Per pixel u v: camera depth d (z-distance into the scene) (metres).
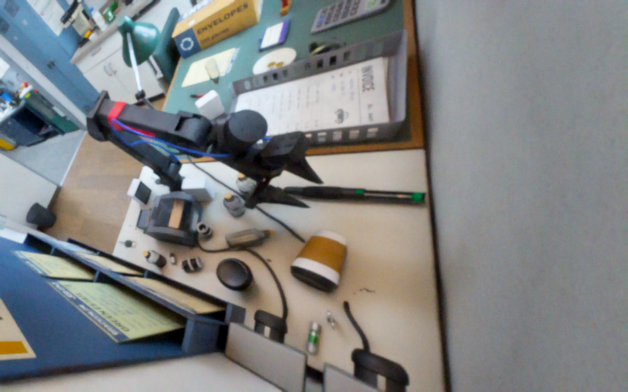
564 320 0.158
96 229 2.020
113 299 0.297
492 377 0.219
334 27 0.607
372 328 0.339
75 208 2.446
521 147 0.203
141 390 0.138
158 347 0.213
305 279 0.394
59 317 0.188
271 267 0.459
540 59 0.190
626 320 0.126
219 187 0.624
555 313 0.164
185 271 0.579
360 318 0.351
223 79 0.813
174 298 0.338
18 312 0.165
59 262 0.440
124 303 0.293
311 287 0.405
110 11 1.707
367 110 0.459
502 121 0.228
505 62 0.229
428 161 0.392
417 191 0.372
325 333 0.369
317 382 0.379
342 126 0.476
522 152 0.201
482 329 0.236
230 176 0.616
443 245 0.325
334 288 0.365
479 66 0.270
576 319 0.151
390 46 0.472
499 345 0.213
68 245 0.649
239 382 0.224
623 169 0.132
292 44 0.678
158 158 0.610
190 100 0.886
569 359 0.153
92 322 0.208
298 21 0.703
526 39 0.205
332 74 0.541
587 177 0.150
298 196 0.485
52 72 2.565
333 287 0.360
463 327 0.268
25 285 0.240
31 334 0.141
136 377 0.151
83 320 0.204
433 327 0.306
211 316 0.346
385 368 0.223
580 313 0.148
